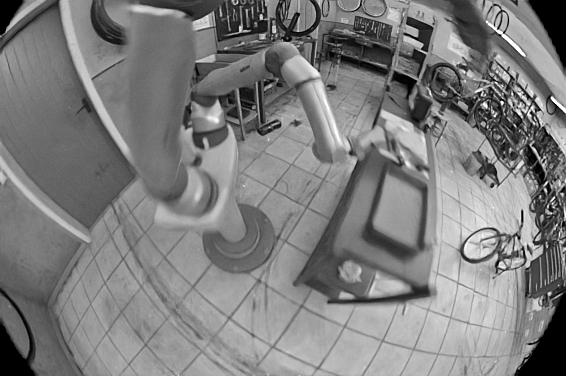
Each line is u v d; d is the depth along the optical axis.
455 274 0.899
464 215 1.247
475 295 0.691
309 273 0.557
